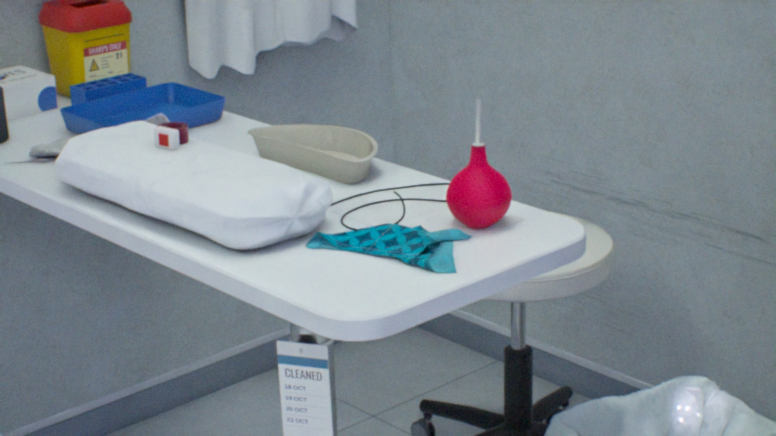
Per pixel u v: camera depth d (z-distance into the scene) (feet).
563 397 10.030
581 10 9.872
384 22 11.251
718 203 9.450
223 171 6.928
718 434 7.372
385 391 10.897
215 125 8.587
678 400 7.547
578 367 10.705
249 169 6.945
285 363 6.999
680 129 9.521
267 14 10.214
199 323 10.749
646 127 9.721
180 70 10.112
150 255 6.935
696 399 7.541
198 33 9.890
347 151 7.957
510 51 10.443
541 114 10.379
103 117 8.713
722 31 9.094
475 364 11.273
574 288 8.631
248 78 10.516
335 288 6.305
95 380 10.255
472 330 11.449
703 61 9.254
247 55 10.072
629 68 9.700
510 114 10.600
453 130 11.077
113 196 7.156
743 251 9.402
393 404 10.704
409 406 10.668
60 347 9.998
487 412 9.637
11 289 9.638
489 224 6.862
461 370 11.185
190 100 8.888
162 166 7.060
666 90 9.524
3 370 9.743
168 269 10.446
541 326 10.921
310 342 6.977
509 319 11.155
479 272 6.426
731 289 9.549
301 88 10.862
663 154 9.675
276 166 7.007
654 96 9.607
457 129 11.042
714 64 9.199
